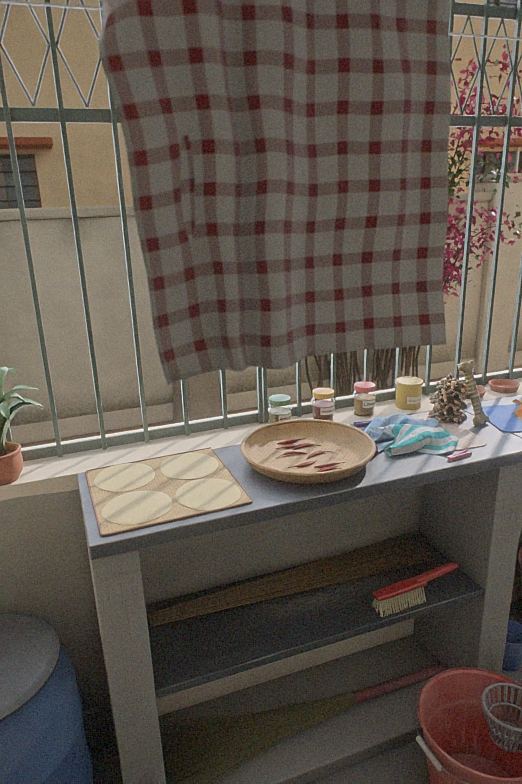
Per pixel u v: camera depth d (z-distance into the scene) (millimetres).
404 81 777
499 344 5592
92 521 1234
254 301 795
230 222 747
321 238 825
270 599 1645
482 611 1682
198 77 688
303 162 781
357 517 1822
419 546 1811
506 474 1544
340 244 836
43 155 6721
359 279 855
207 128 711
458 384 1689
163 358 769
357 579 1718
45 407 4313
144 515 1239
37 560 1487
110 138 6916
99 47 647
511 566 1662
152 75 668
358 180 811
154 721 1369
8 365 4135
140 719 1353
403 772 1626
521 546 2140
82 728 1376
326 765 1608
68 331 4212
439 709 1625
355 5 734
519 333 5732
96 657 1634
